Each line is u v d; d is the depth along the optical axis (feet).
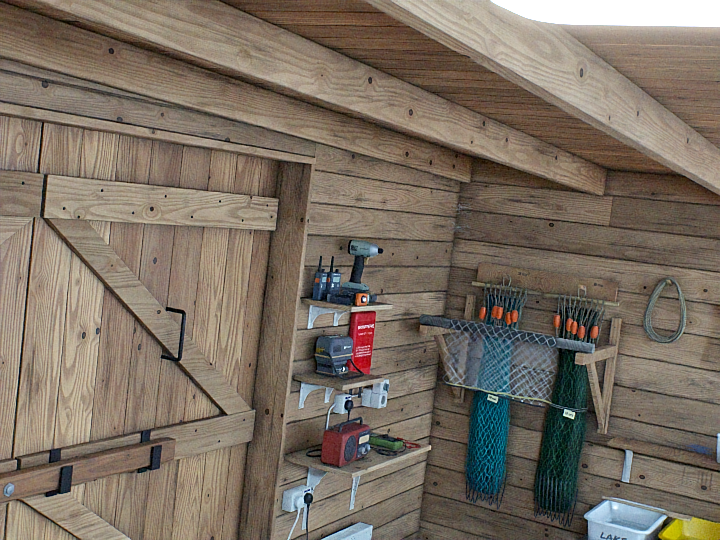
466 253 15.986
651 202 14.562
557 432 14.915
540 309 15.401
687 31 5.879
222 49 6.793
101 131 9.648
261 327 12.540
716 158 10.824
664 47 6.360
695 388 14.270
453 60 7.780
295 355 12.461
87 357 10.007
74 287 9.728
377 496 14.961
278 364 12.417
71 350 9.805
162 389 11.074
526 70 5.756
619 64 7.089
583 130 10.903
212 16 6.658
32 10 8.022
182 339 10.838
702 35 5.916
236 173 11.711
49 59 8.276
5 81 8.126
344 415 13.754
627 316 14.735
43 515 9.734
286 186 12.350
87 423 10.131
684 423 14.343
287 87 7.536
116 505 10.677
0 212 8.719
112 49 8.873
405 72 8.635
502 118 10.790
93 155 9.713
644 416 14.619
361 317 13.541
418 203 14.845
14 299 9.108
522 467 15.539
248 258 12.140
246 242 12.062
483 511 15.854
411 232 14.767
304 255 12.295
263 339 12.525
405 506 15.864
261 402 12.543
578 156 13.679
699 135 9.941
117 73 8.964
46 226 9.320
